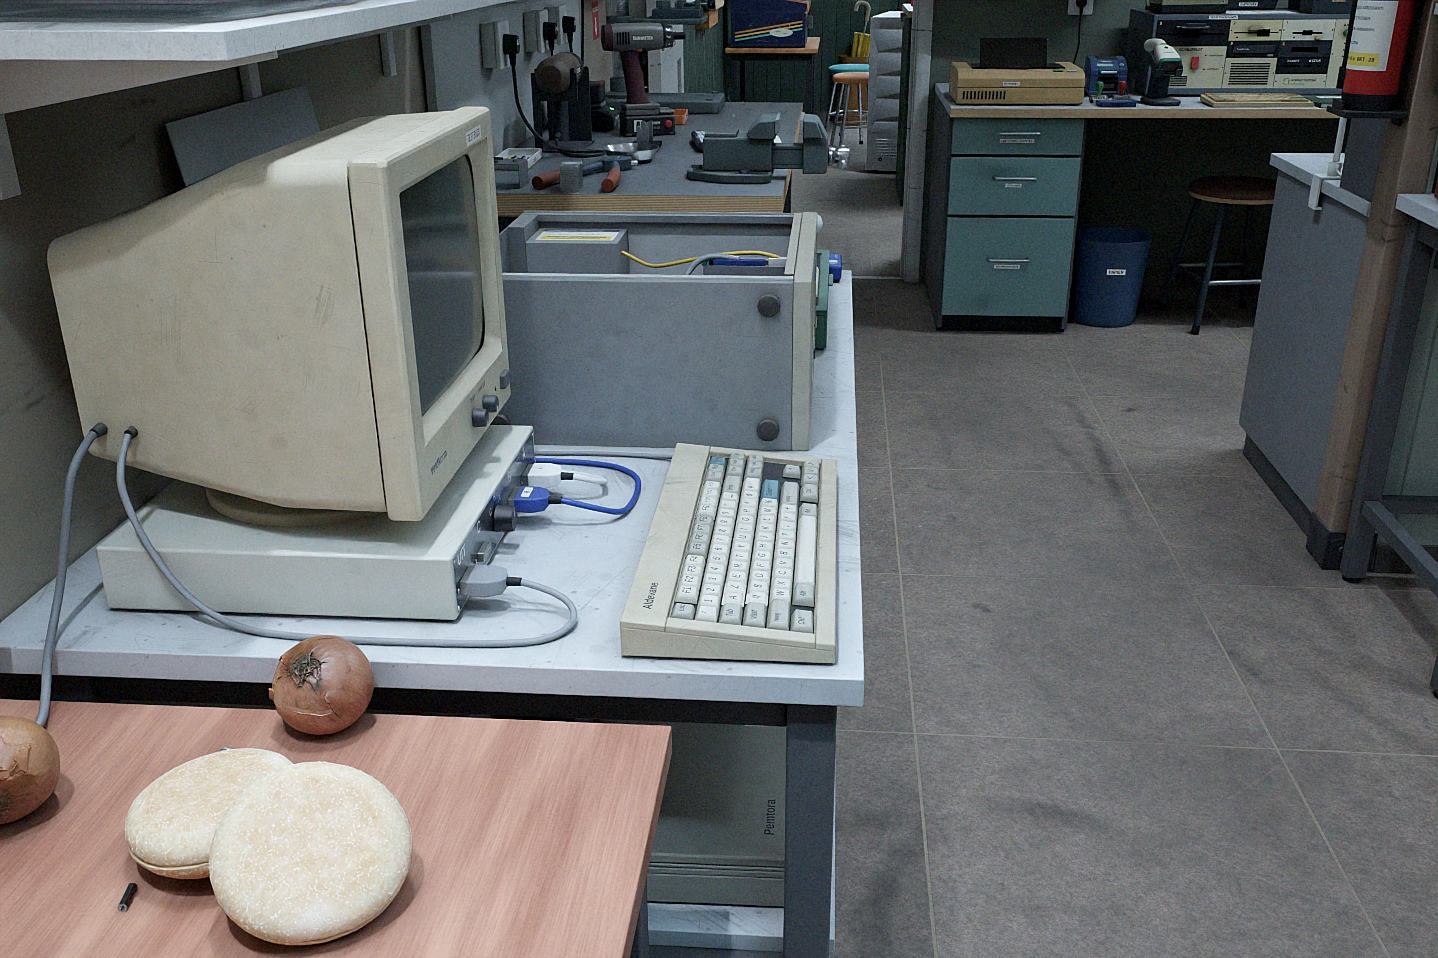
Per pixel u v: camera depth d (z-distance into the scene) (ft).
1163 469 10.864
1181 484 10.568
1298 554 9.375
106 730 3.284
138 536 3.502
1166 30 14.028
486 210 4.029
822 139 7.495
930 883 6.162
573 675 3.333
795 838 3.551
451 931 2.614
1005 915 5.958
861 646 3.418
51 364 3.791
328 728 3.190
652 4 12.920
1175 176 15.977
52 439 3.805
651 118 9.256
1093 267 14.514
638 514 4.203
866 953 5.741
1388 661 8.004
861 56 29.767
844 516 4.179
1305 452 9.625
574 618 3.504
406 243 3.355
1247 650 8.132
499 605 3.639
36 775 2.876
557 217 5.620
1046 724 7.385
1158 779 6.904
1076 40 15.474
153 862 2.672
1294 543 9.543
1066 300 14.292
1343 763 7.030
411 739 3.237
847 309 6.472
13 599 3.643
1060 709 7.527
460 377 3.864
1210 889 6.114
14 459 3.631
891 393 12.694
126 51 2.852
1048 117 13.474
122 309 3.418
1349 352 8.783
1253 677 7.839
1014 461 11.047
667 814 4.089
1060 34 15.464
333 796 2.651
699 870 3.928
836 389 5.341
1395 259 8.299
